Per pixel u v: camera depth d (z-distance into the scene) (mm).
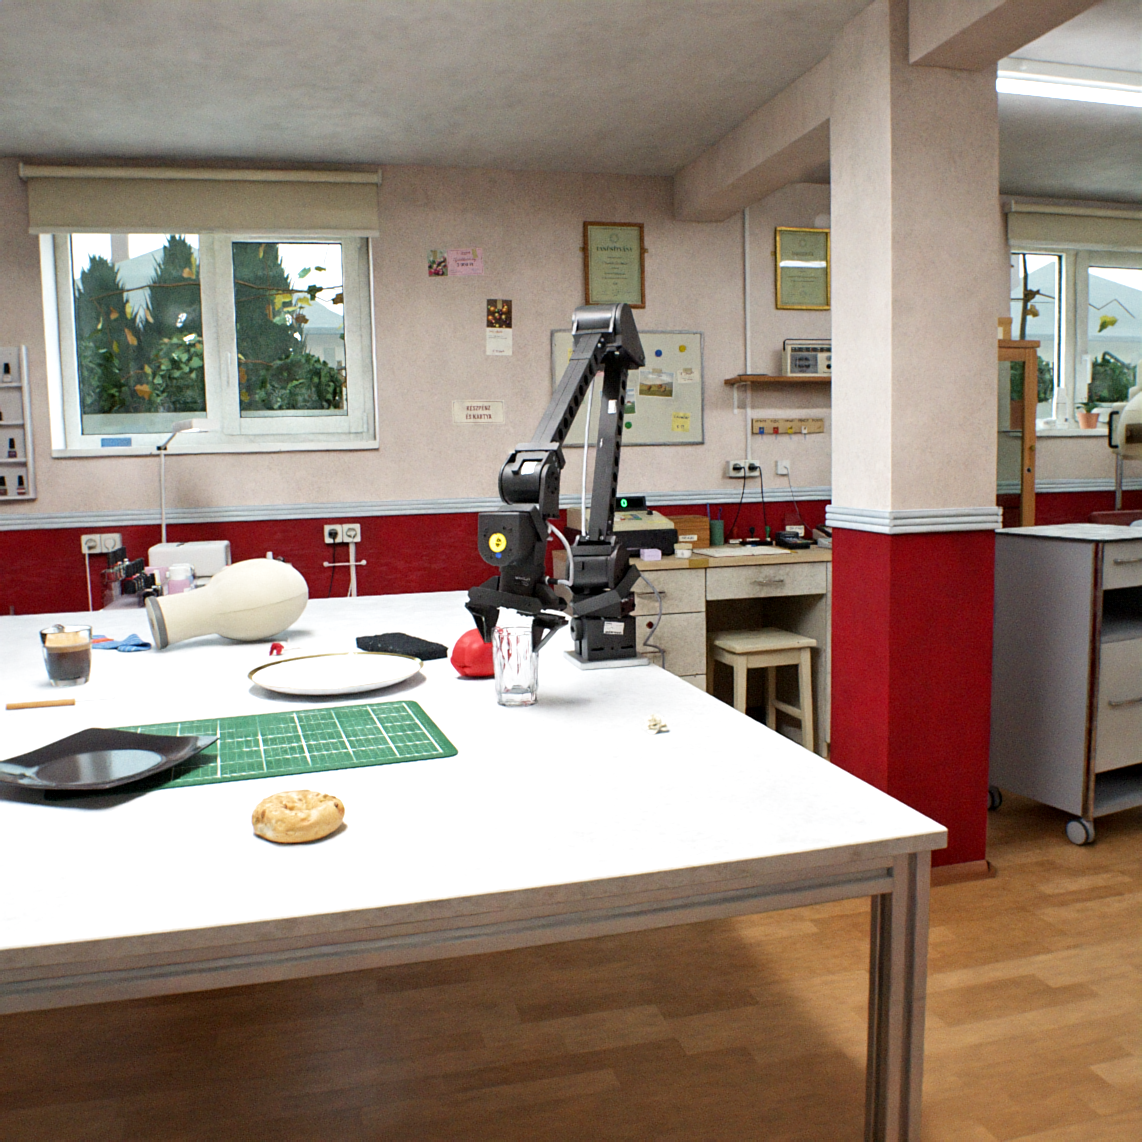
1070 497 4571
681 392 4078
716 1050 1919
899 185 2413
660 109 3200
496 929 839
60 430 3693
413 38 2597
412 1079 1848
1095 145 3607
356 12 2429
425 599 2528
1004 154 3728
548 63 2796
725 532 4196
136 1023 2043
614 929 856
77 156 3473
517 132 3401
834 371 2730
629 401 4031
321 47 2633
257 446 3706
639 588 3514
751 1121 1704
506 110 3177
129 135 3277
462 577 3961
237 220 3622
